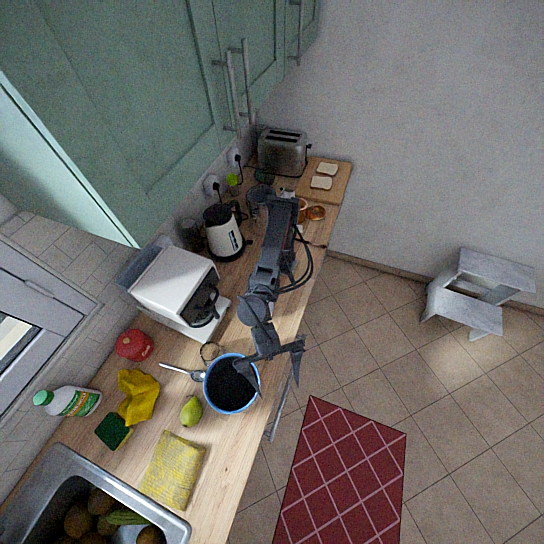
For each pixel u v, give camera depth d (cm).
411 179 139.0
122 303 88.8
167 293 67.8
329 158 147.3
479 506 129.1
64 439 76.5
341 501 132.0
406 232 169.5
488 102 101.6
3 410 63.2
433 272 190.1
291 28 78.4
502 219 137.8
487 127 108.1
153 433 76.3
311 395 160.2
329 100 122.7
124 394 82.7
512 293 151.1
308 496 133.7
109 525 72.6
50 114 27.0
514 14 82.0
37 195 43.2
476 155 118.0
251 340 90.8
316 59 111.5
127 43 33.2
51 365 71.4
